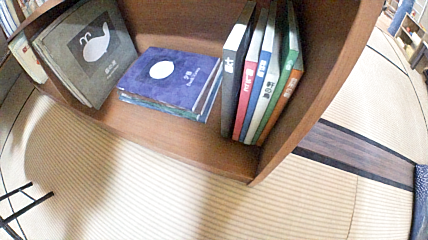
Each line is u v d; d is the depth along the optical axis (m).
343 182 0.399
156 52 0.488
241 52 0.227
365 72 0.659
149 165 0.461
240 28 0.208
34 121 0.562
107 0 0.328
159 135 0.399
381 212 0.309
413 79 0.682
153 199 0.410
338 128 0.496
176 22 0.421
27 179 0.396
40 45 0.215
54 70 0.306
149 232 0.361
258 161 0.361
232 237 0.355
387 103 0.548
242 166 0.355
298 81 0.184
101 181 0.430
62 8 0.293
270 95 0.218
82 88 0.366
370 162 0.411
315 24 0.149
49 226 0.314
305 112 0.147
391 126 0.479
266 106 0.241
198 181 0.436
